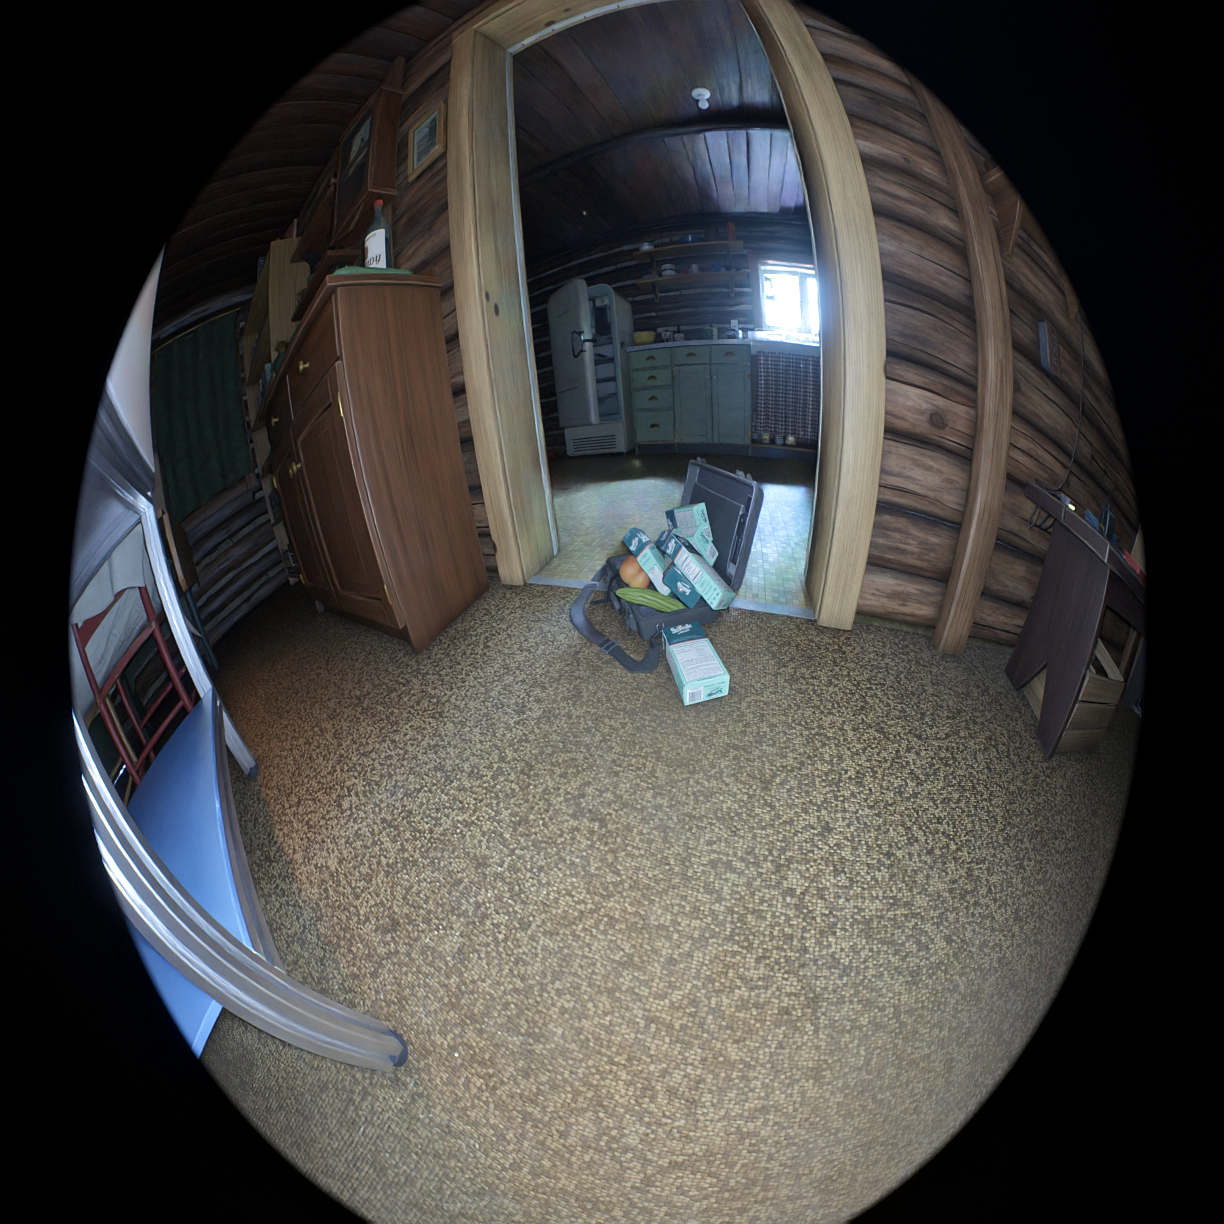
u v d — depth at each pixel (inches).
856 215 10.54
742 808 16.32
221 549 46.02
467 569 37.66
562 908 13.44
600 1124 5.64
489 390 30.66
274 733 22.89
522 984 10.55
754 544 43.77
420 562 30.87
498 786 19.28
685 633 26.84
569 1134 5.25
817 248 17.22
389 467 25.47
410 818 17.32
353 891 12.89
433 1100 5.42
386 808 17.75
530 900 13.78
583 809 17.72
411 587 30.12
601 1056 8.06
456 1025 8.63
